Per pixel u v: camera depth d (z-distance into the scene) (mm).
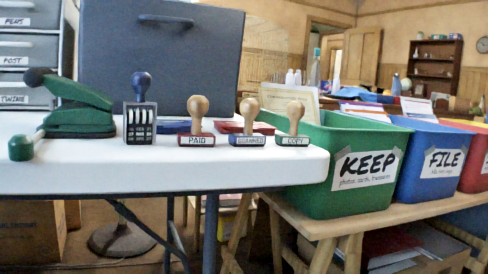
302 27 5592
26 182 311
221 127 547
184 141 431
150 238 1493
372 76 5387
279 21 5402
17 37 702
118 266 1272
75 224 1530
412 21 4713
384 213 733
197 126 439
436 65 4306
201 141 439
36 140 353
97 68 638
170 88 706
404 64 4903
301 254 1219
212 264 561
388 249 952
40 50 844
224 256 1178
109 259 1316
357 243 698
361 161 669
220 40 720
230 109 769
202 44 707
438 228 1681
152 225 1691
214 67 730
